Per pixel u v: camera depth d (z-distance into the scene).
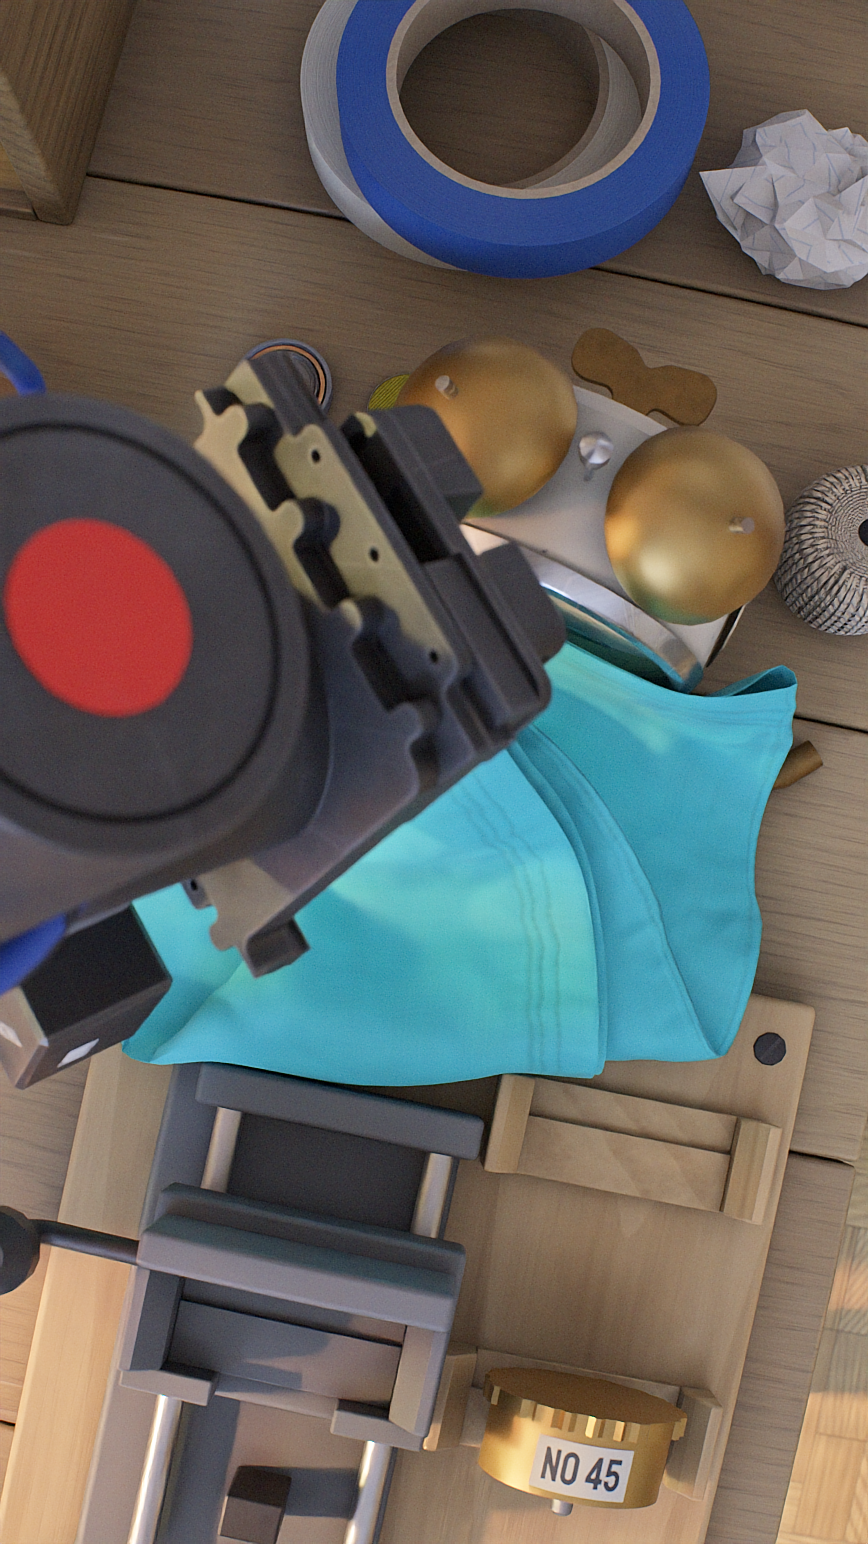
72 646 0.201
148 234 0.567
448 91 0.573
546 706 0.300
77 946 0.372
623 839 0.495
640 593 0.429
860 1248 1.261
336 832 0.315
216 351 0.562
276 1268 0.439
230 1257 0.439
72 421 0.209
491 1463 0.465
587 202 0.516
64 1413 0.508
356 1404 0.461
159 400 0.560
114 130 0.571
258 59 0.574
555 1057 0.486
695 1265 0.513
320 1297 0.438
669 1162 0.510
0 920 0.221
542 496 0.439
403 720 0.294
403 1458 0.506
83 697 0.200
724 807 0.527
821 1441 1.244
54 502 0.205
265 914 0.336
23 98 0.487
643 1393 0.496
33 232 0.567
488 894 0.497
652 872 0.512
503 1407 0.462
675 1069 0.520
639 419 0.445
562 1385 0.486
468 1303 0.512
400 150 0.518
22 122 0.494
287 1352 0.464
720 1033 0.506
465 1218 0.515
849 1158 0.532
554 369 0.430
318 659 0.305
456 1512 0.504
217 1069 0.496
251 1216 0.475
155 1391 0.452
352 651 0.299
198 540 0.216
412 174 0.517
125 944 0.376
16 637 0.197
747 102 0.572
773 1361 0.525
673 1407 0.483
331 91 0.546
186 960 0.510
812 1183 0.531
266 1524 0.466
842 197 0.525
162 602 0.210
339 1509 0.497
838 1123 0.533
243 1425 0.500
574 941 0.492
